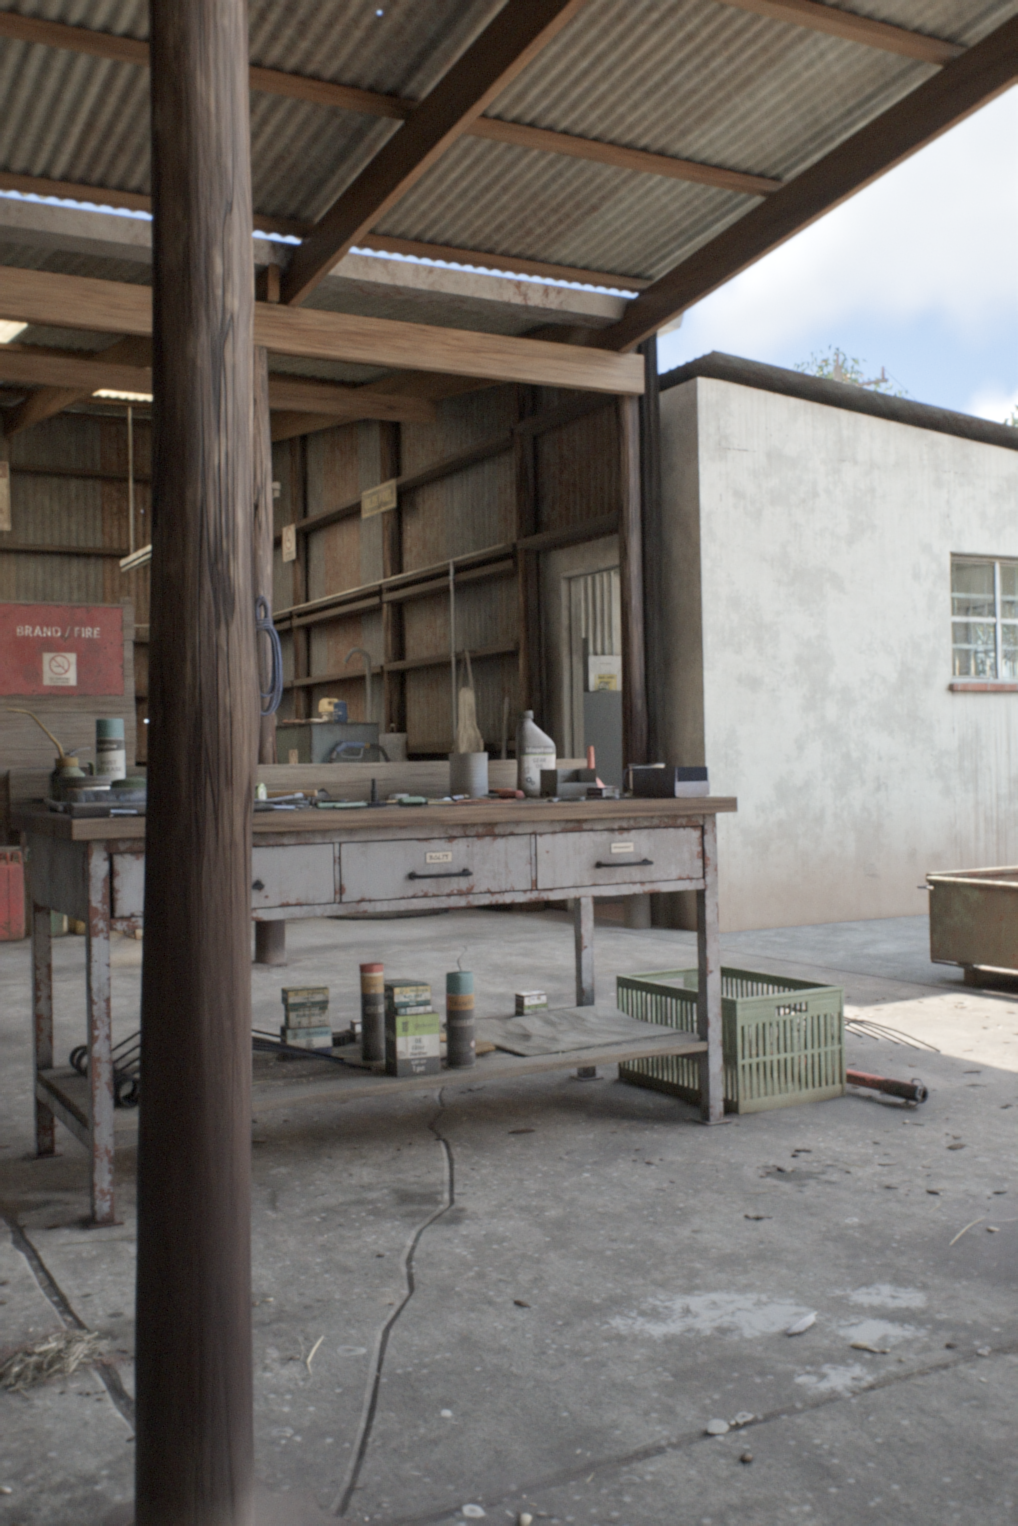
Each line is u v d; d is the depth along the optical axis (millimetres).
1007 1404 1982
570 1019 3804
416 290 6989
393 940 7387
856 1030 4710
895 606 8033
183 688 1675
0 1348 2241
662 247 6987
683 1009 3811
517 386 8709
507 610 9116
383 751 9001
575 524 8080
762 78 5541
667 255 7083
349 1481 1813
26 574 12947
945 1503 1723
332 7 4927
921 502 8140
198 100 1689
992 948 5416
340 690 11603
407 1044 3206
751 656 7551
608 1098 3829
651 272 7297
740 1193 2957
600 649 11199
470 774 3750
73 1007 5484
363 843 3113
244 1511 1656
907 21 5206
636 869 3445
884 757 7974
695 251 6893
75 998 5701
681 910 7606
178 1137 1645
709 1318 2308
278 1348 2223
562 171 6168
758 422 7601
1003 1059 4218
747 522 7555
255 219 6343
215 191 1693
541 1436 1915
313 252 6391
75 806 2839
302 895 3046
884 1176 3068
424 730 10246
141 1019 1688
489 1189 3031
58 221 6130
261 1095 3052
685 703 7551
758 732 7564
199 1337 1638
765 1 4919
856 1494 1748
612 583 11212
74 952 7157
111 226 6229
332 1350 2211
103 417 13200
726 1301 2379
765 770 7581
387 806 3278
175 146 1691
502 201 6415
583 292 7335
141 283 7735
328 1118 3672
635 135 5915
